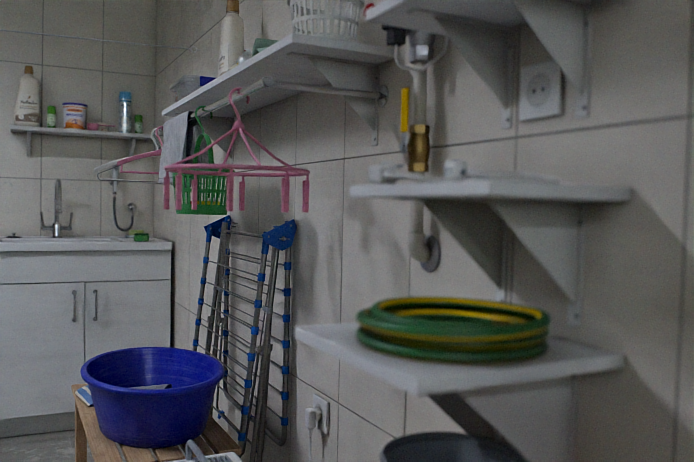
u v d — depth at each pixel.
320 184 1.705
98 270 3.043
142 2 3.631
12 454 2.748
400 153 1.355
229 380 2.410
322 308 1.692
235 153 2.350
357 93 1.383
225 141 2.365
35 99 3.300
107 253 3.058
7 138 3.354
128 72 3.615
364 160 1.492
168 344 3.209
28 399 2.928
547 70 0.969
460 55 1.173
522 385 0.891
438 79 1.234
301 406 1.812
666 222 0.801
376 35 1.444
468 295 1.152
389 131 1.394
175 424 1.672
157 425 1.653
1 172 3.349
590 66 0.908
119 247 3.062
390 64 1.391
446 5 0.943
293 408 1.864
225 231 2.304
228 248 2.295
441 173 1.226
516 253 1.042
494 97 1.091
